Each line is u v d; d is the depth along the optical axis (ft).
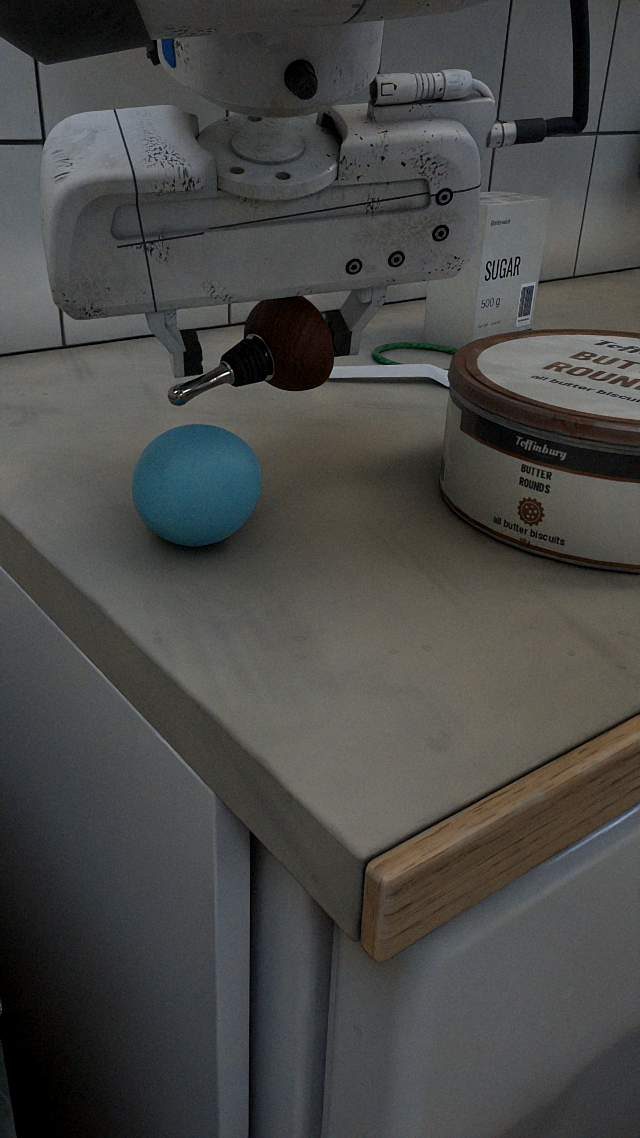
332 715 1.173
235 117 1.402
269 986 1.449
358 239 1.441
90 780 1.630
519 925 1.195
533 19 3.083
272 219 1.385
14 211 2.352
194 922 1.398
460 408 1.638
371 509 1.721
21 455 1.886
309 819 1.031
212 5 0.802
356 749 1.116
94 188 1.243
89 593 1.416
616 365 1.721
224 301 1.459
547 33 3.140
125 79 2.388
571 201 3.520
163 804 1.377
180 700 1.231
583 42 1.341
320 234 1.416
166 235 1.352
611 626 1.388
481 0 0.911
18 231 2.376
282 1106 1.528
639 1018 1.617
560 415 1.458
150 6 0.784
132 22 0.791
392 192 1.407
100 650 1.424
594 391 1.577
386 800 1.041
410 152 1.358
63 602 1.504
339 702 1.197
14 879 2.324
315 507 1.720
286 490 1.783
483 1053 1.282
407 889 0.965
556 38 3.172
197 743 1.222
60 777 1.774
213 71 1.154
